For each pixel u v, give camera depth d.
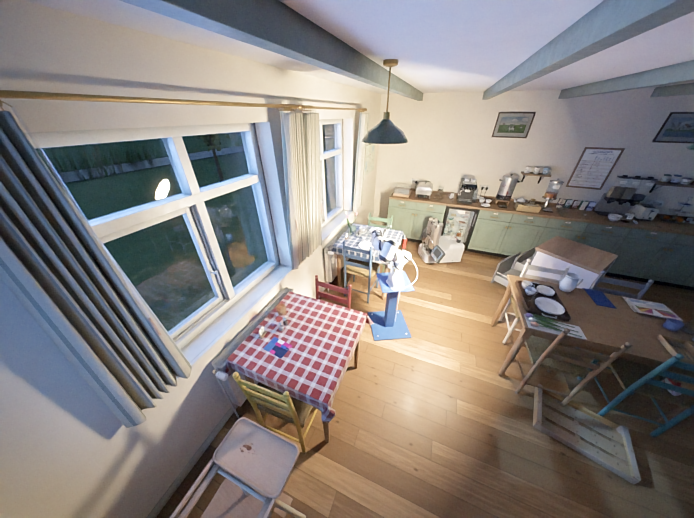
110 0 0.707
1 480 0.860
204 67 1.240
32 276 0.738
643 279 3.610
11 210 0.687
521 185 4.021
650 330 1.880
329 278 3.319
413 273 3.812
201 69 1.228
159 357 1.240
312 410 2.052
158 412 1.386
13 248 0.722
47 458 0.966
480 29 0.945
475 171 4.173
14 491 0.897
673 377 1.588
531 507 1.549
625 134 3.276
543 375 2.330
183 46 1.129
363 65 1.377
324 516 1.513
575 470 1.710
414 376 2.319
